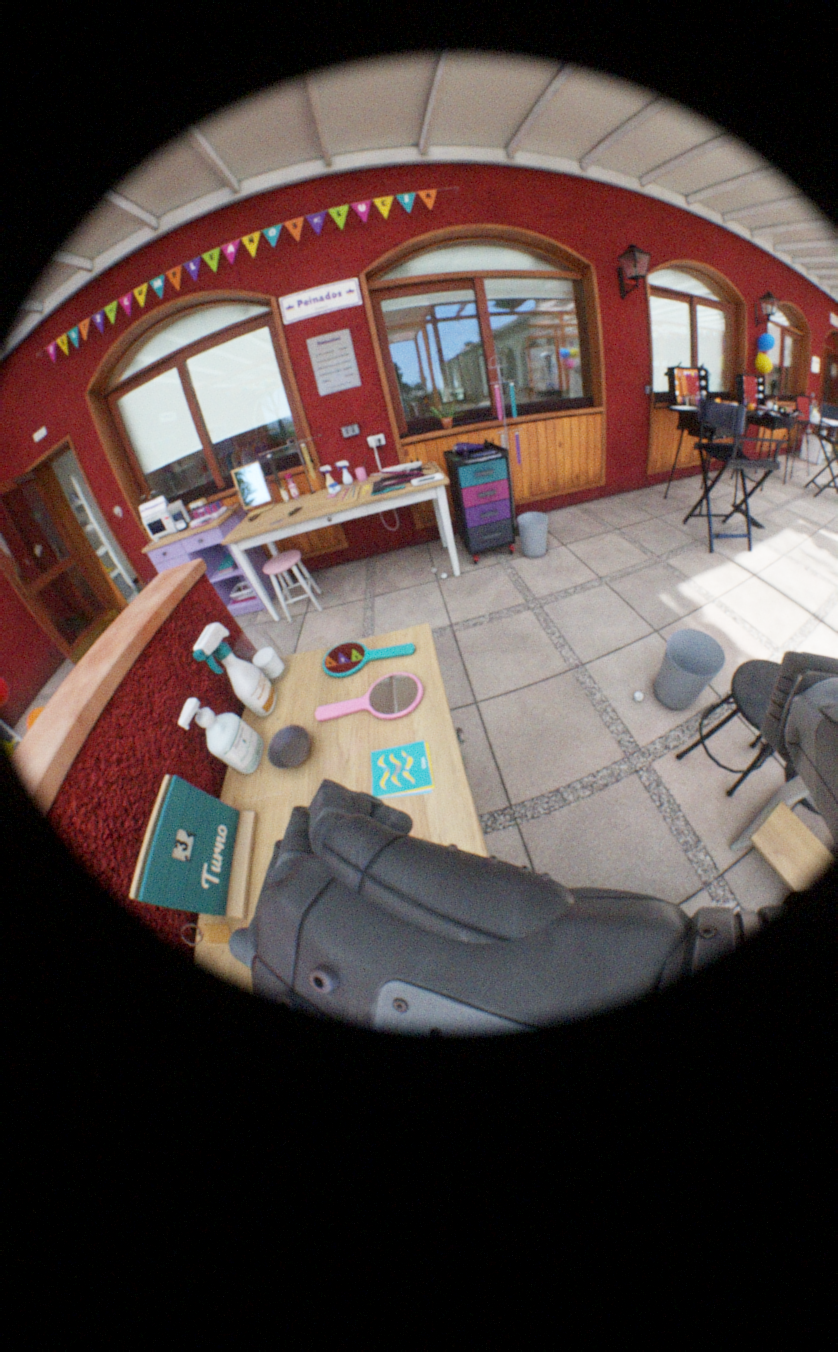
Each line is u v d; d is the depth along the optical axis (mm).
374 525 2575
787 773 573
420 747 424
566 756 977
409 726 463
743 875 382
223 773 383
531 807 833
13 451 1138
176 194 795
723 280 2011
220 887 190
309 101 543
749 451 3250
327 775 389
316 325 1738
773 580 1427
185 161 584
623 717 1056
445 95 678
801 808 446
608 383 2410
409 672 571
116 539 1930
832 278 1727
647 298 2040
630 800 759
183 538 1726
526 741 1072
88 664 250
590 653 1397
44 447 1308
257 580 1879
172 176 635
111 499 1786
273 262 1422
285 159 951
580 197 1518
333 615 2023
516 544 2466
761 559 1628
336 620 1969
